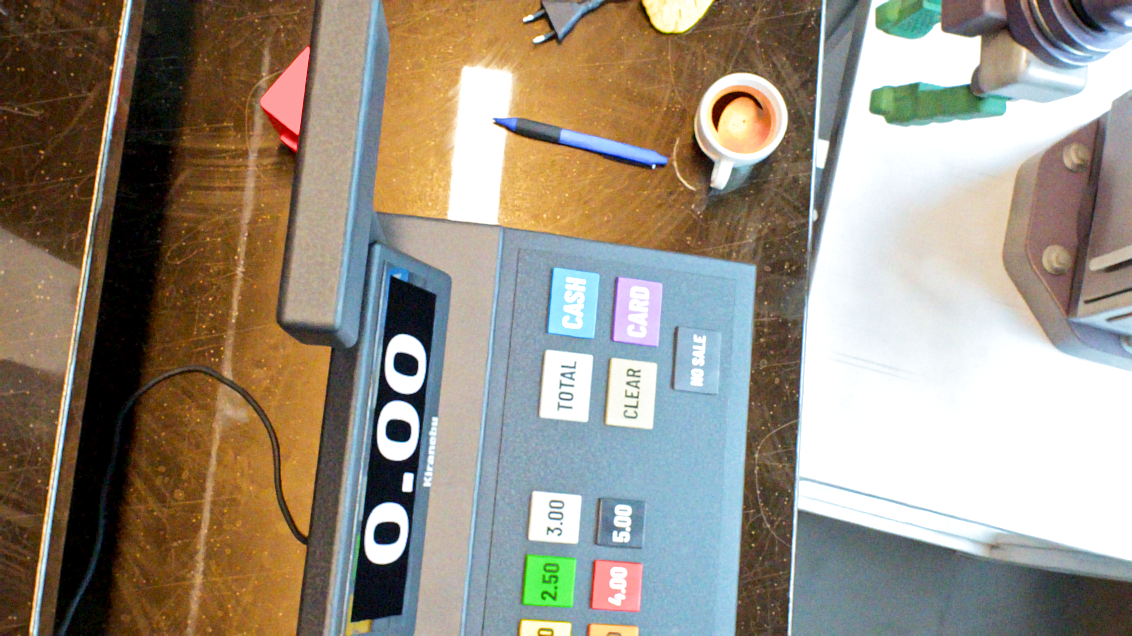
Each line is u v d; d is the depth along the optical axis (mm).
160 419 843
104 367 846
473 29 905
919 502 977
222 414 847
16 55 673
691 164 902
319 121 538
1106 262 884
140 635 819
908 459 982
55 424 643
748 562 859
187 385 848
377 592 706
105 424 840
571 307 815
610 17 915
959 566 1775
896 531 1636
